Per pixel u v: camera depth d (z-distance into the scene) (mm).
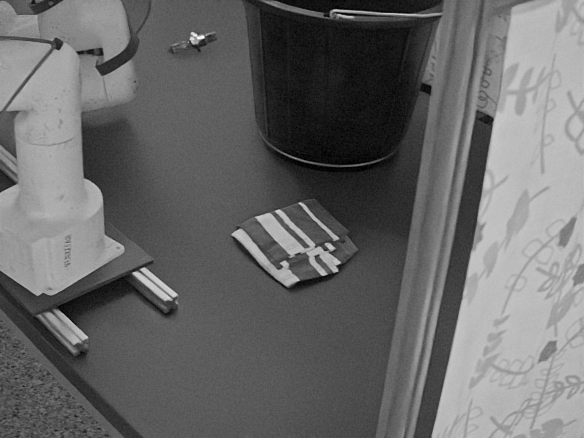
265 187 1434
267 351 1139
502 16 1577
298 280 1237
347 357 1139
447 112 549
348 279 1264
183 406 1053
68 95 1079
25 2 1977
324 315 1201
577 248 735
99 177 1426
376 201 1423
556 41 552
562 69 578
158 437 1012
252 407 1060
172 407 1051
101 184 1411
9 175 1406
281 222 1329
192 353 1126
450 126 551
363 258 1304
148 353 1120
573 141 620
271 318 1189
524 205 623
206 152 1505
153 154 1490
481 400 725
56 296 1151
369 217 1387
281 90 1415
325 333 1173
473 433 745
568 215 657
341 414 1060
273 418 1048
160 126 1564
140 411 1041
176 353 1124
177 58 1780
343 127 1421
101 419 1104
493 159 541
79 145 1135
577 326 795
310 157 1465
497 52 1613
